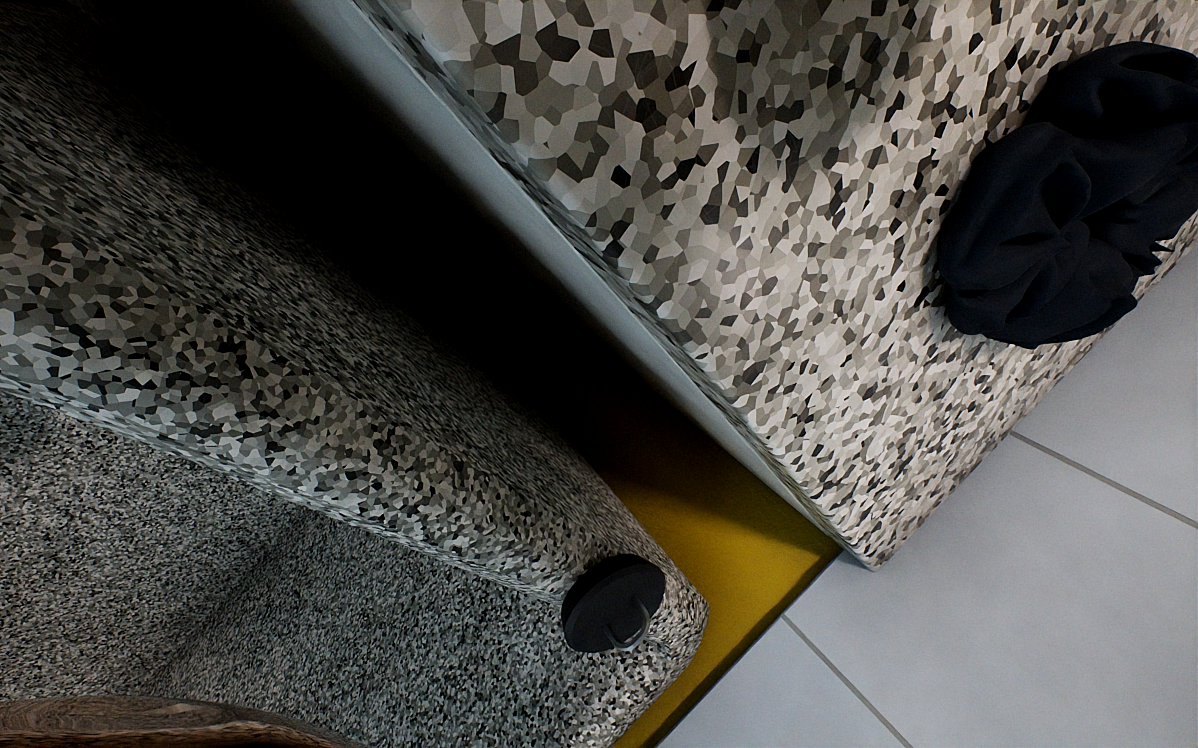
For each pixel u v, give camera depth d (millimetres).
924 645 270
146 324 120
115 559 505
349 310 239
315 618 475
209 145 310
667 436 425
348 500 158
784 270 154
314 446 146
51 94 179
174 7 728
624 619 235
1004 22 150
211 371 128
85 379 115
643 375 389
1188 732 216
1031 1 151
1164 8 181
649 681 303
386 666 403
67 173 137
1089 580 250
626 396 469
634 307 159
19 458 435
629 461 433
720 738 298
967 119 161
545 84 101
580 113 107
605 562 226
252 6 291
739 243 142
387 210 965
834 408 200
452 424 213
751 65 120
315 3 138
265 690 464
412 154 307
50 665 523
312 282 230
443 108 126
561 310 510
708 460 395
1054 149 156
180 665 555
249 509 544
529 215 164
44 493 454
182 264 144
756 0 113
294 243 266
